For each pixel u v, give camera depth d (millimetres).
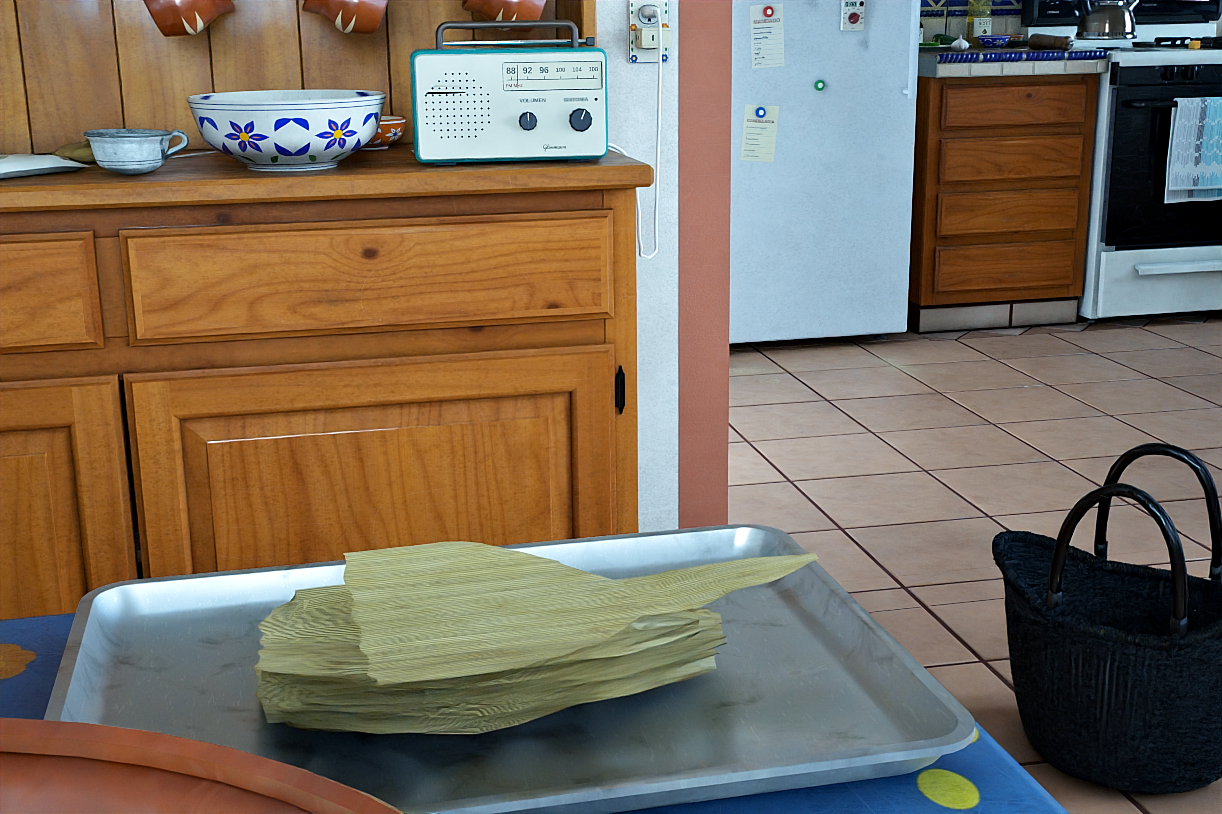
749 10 4462
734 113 4531
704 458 2571
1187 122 4837
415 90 1936
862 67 4586
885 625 2663
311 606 733
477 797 579
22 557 1917
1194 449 3690
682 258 2471
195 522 1962
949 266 4934
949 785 627
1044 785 2117
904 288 4804
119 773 397
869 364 4593
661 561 861
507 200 1965
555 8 2304
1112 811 2048
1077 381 4355
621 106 2385
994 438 3797
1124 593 2273
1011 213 4937
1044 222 4973
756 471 3552
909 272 5041
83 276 1847
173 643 773
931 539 3088
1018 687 2194
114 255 1870
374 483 1999
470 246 1947
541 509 2063
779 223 4652
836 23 4533
